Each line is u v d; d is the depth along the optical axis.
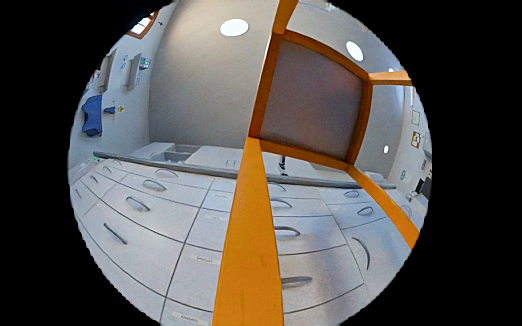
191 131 2.071
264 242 0.070
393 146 1.960
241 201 0.103
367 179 0.252
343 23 0.779
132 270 0.124
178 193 0.441
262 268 0.053
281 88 0.294
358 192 0.580
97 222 0.161
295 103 0.309
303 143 0.357
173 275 0.174
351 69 0.223
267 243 0.070
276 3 0.819
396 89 1.210
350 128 0.325
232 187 0.535
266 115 0.328
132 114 1.433
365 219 0.370
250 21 1.140
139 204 0.330
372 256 0.196
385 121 1.724
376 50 0.871
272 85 0.291
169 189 0.450
